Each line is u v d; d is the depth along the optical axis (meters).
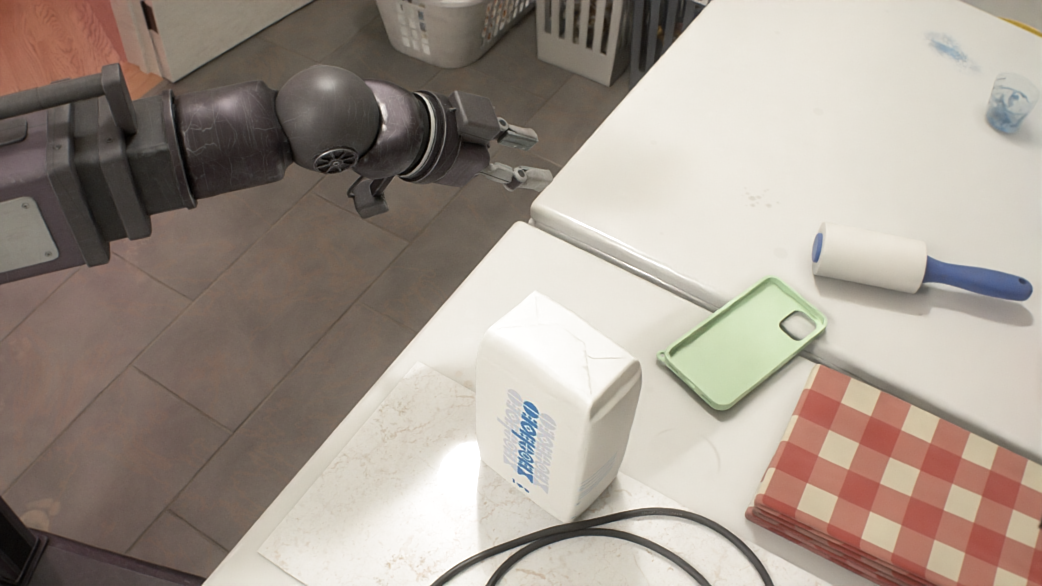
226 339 2.081
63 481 1.862
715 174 1.010
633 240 0.951
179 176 0.615
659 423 0.826
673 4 2.278
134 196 0.616
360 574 0.736
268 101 0.641
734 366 0.855
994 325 0.897
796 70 1.123
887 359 0.870
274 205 2.322
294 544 0.750
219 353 2.059
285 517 0.763
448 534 0.758
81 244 0.622
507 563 0.738
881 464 0.762
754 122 1.062
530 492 0.763
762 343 0.871
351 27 2.758
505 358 0.664
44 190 0.580
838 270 0.898
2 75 2.639
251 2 2.638
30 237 0.604
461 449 0.804
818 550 0.749
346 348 2.074
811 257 0.925
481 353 0.679
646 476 0.795
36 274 0.632
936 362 0.869
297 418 1.967
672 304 0.904
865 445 0.771
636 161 1.018
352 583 0.731
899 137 1.057
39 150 0.581
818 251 0.904
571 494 0.717
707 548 0.754
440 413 0.825
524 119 2.522
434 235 2.271
